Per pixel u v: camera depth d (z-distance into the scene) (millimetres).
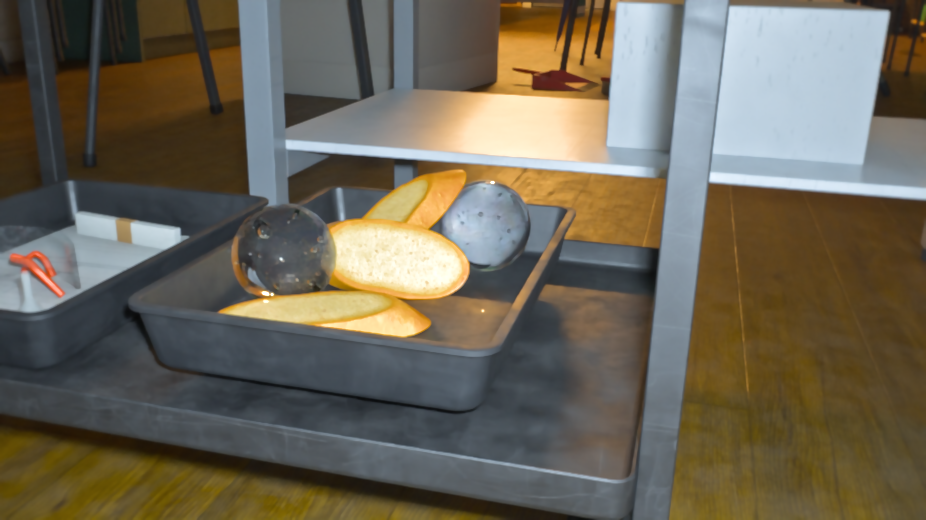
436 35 2949
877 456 830
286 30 2985
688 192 414
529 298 582
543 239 807
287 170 1079
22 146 2107
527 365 636
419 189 743
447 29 3022
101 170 1884
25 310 702
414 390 525
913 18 6552
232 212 889
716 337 1094
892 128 1250
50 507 724
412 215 721
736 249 1445
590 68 4056
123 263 816
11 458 793
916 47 5805
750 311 1181
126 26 3860
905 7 7891
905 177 944
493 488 472
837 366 1020
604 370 631
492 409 572
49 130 930
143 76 3425
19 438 826
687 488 772
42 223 895
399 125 1179
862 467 811
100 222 883
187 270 615
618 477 498
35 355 598
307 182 1821
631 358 652
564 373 625
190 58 4095
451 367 509
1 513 714
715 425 881
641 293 784
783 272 1339
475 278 746
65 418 539
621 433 546
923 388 970
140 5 3837
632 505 466
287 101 2881
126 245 868
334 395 585
